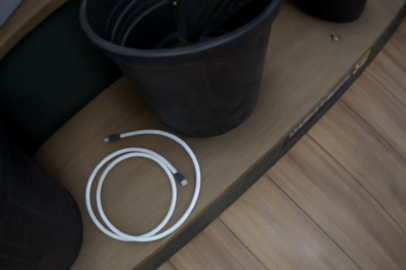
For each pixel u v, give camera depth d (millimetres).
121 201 469
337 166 600
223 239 576
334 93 582
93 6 342
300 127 559
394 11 566
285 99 502
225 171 466
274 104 501
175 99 365
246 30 265
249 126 491
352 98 659
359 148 608
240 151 475
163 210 454
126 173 488
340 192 577
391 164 578
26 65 402
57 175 505
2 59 357
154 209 456
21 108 448
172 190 460
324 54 530
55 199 381
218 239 578
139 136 512
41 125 508
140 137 511
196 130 460
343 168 596
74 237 418
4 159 257
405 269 467
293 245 550
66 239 392
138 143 507
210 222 584
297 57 535
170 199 460
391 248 502
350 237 535
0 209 234
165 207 455
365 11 569
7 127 447
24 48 378
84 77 510
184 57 268
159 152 495
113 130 525
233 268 550
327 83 503
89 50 477
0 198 237
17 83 410
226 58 301
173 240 492
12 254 267
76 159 512
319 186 590
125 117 532
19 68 395
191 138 497
